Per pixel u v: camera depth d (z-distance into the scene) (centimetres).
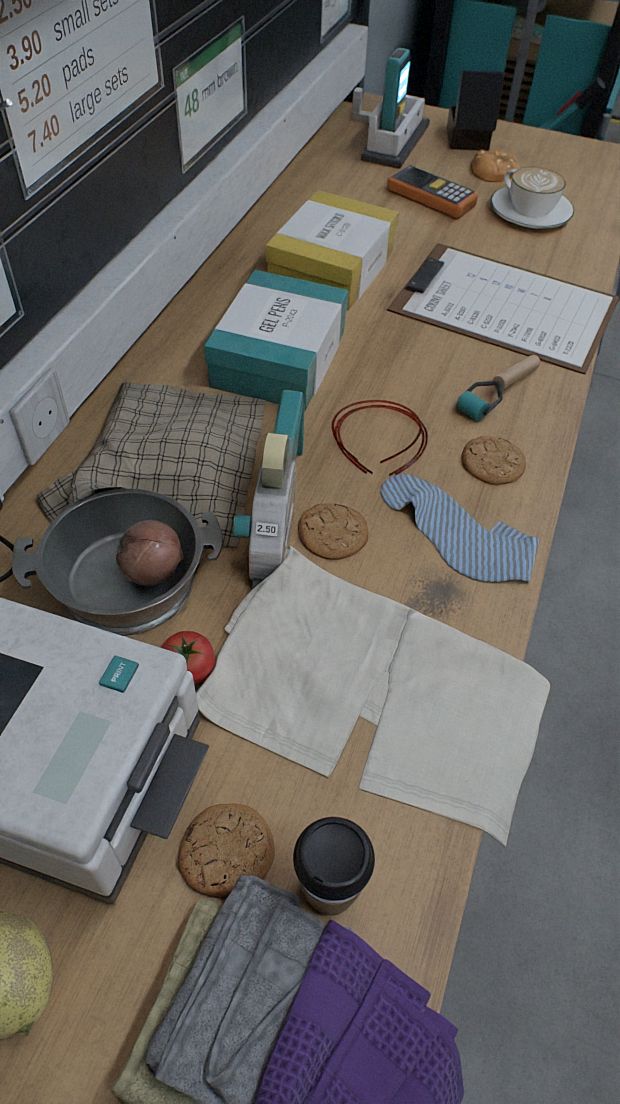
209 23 109.4
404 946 69.4
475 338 124.6
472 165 159.1
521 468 106.0
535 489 104.9
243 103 126.5
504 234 145.1
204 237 121.1
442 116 175.0
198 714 79.4
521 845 165.4
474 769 79.5
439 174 158.2
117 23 90.1
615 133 381.5
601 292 134.1
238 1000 62.0
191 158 115.8
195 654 81.6
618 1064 141.8
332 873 62.7
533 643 196.9
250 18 120.2
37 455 94.1
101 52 89.0
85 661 70.2
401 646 87.8
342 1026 62.7
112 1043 63.9
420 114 166.7
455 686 85.3
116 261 106.0
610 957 152.8
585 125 214.7
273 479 87.1
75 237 94.7
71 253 94.9
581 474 234.9
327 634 88.6
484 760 80.2
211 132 119.0
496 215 149.2
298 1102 58.9
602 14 239.0
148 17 95.4
